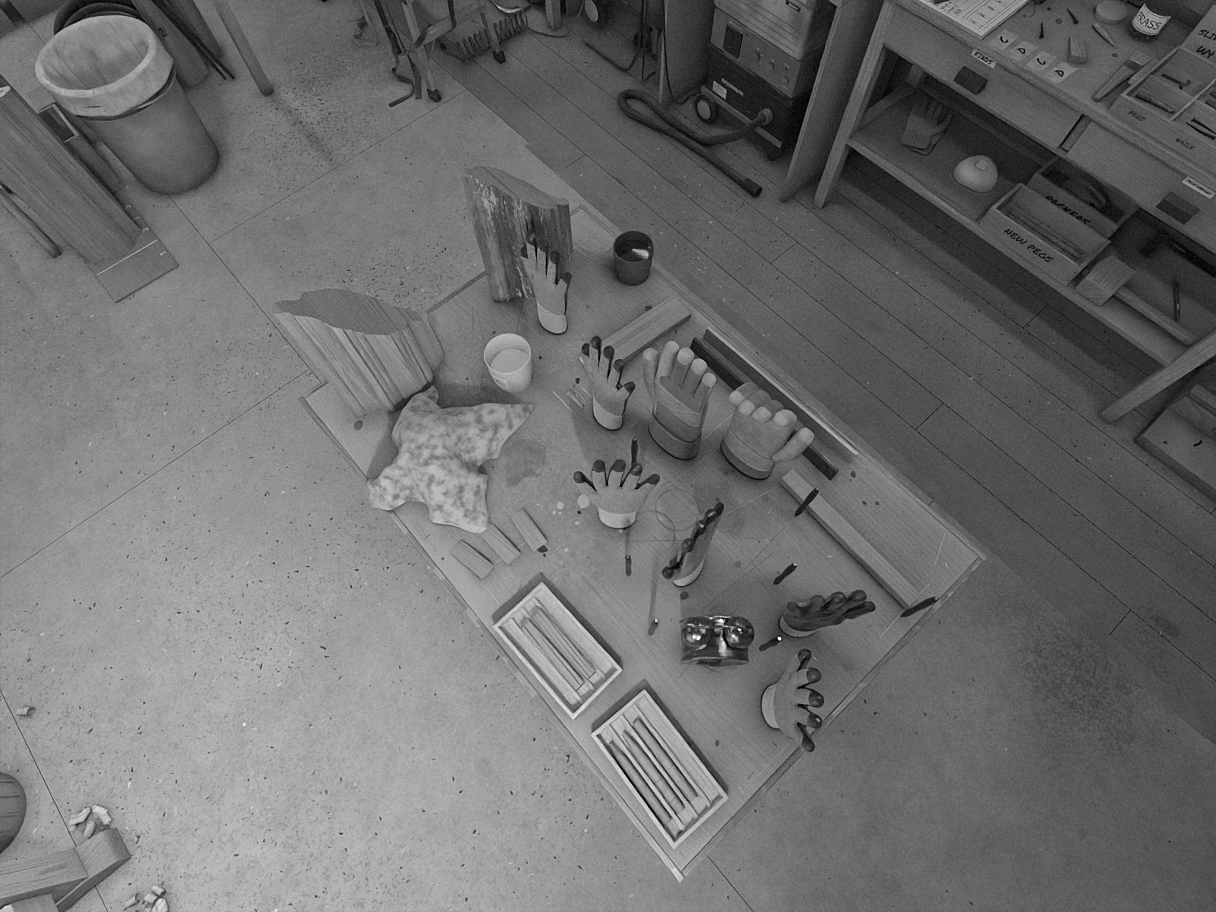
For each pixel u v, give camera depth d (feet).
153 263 8.115
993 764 5.799
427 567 6.592
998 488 6.785
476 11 8.754
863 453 4.127
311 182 8.613
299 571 6.604
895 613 3.743
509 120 8.971
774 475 4.083
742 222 8.203
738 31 7.608
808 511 3.978
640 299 4.613
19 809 5.742
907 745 5.872
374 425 4.275
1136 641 6.173
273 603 6.485
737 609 3.771
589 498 3.703
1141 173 5.299
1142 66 5.349
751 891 5.471
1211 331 6.246
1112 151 5.359
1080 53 5.405
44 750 6.008
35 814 5.807
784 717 3.161
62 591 6.576
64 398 7.434
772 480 4.070
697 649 3.347
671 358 3.442
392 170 8.663
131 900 5.479
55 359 7.638
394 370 3.920
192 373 7.525
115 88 7.179
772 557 3.883
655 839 3.335
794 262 7.949
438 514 3.916
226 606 6.483
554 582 3.853
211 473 7.038
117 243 8.016
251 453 7.119
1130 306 6.373
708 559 3.887
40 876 4.991
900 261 7.921
